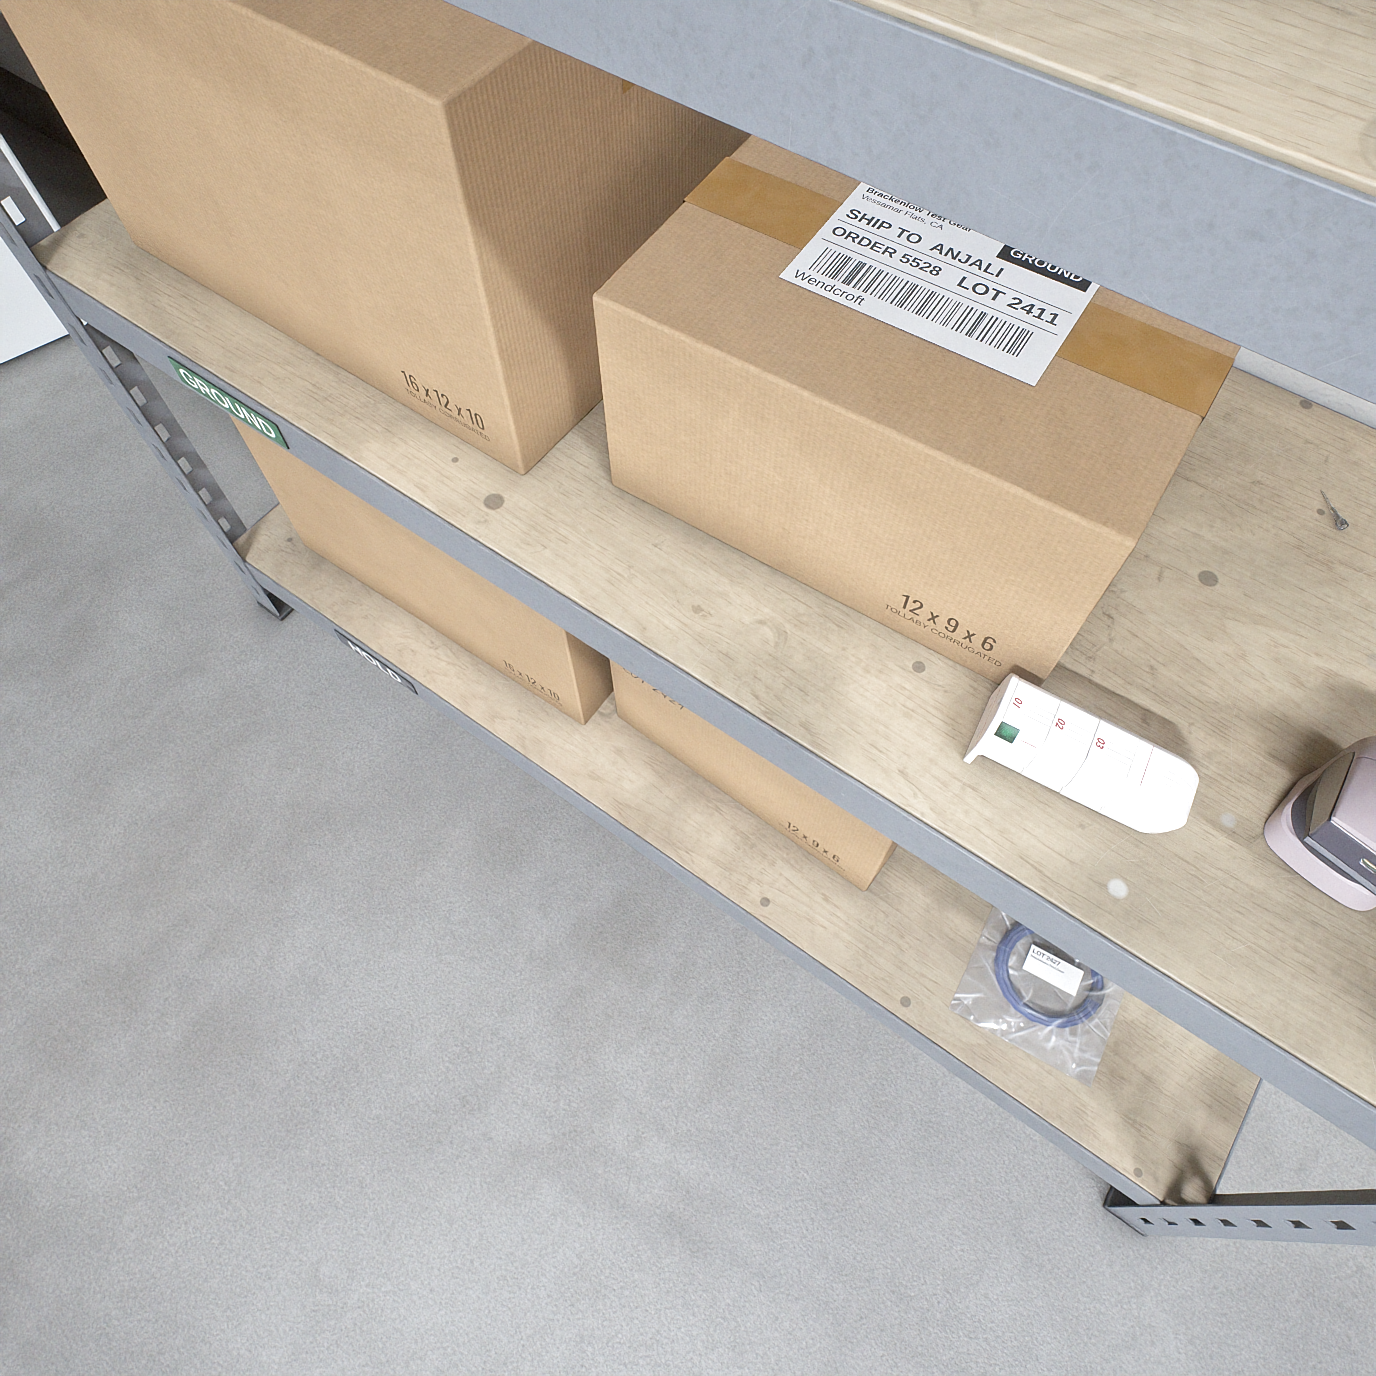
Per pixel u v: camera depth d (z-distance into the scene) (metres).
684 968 1.036
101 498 1.333
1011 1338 0.881
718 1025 1.009
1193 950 0.528
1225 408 0.711
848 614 0.629
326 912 1.065
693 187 0.666
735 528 0.633
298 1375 0.870
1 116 1.737
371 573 1.073
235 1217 0.928
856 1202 0.932
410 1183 0.941
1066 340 0.520
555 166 0.540
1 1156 0.953
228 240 0.687
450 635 1.072
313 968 1.037
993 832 0.560
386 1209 0.931
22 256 0.783
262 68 0.514
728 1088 0.980
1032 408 0.497
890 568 0.574
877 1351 0.877
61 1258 0.912
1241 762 0.580
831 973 0.917
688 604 0.633
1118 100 0.225
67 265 0.786
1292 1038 0.507
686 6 0.270
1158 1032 0.890
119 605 1.252
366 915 1.063
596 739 1.029
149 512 1.322
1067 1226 0.923
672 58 0.285
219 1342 0.881
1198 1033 0.545
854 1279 0.903
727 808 0.993
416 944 1.048
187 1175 0.945
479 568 0.688
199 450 1.373
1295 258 0.224
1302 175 0.212
